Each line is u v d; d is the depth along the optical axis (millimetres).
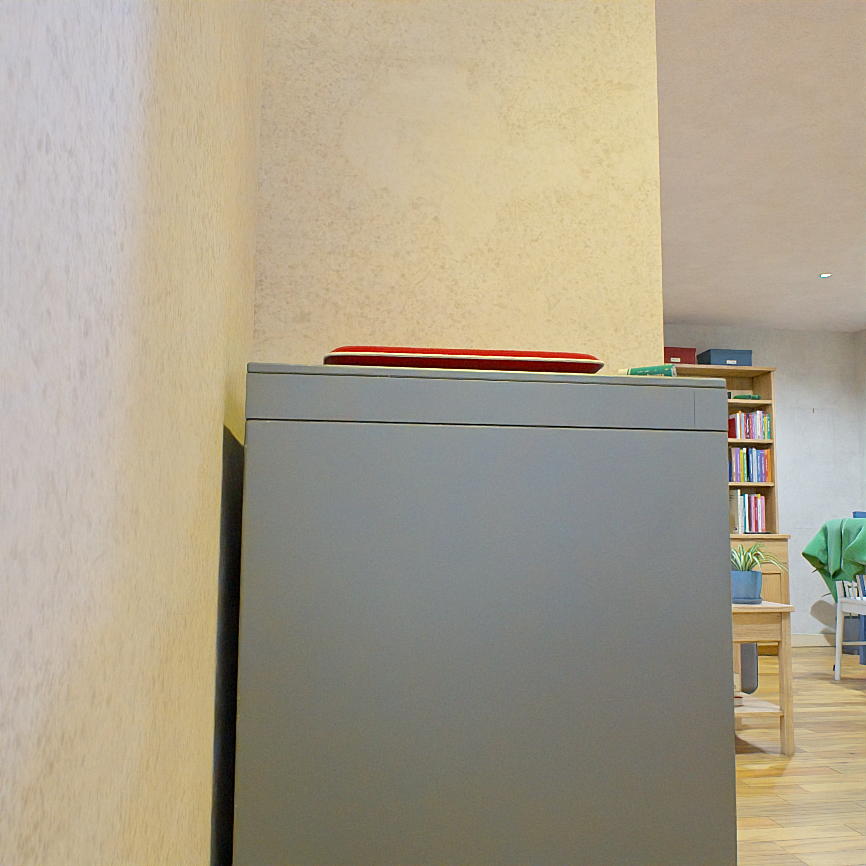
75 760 251
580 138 1026
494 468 668
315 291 961
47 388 218
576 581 668
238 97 705
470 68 1015
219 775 677
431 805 635
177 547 439
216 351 595
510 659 654
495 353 747
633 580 675
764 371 5867
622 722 662
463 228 993
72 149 234
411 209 987
